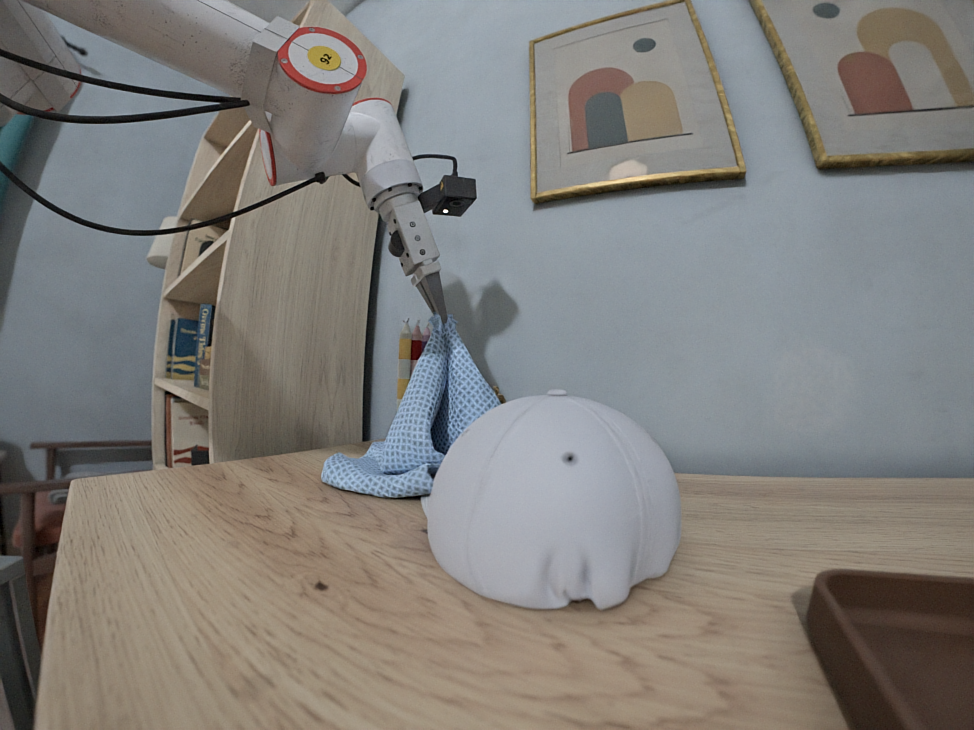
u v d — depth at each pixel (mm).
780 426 348
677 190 435
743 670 84
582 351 494
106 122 135
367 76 623
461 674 99
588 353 489
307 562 166
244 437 435
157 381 719
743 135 383
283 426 500
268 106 215
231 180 663
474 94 648
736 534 201
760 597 126
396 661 102
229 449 410
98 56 817
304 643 102
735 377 384
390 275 707
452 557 173
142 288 1204
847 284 312
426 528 237
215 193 706
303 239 533
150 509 176
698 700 76
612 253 481
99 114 890
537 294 536
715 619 118
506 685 94
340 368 619
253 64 178
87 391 974
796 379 343
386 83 681
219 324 404
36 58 144
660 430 428
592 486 155
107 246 1032
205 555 145
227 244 414
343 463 316
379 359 700
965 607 64
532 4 596
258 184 441
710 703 74
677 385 423
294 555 171
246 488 263
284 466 351
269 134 262
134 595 96
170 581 114
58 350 868
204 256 504
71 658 57
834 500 223
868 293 296
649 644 110
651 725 70
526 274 549
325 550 184
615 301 475
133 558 120
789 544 170
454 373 393
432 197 399
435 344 398
